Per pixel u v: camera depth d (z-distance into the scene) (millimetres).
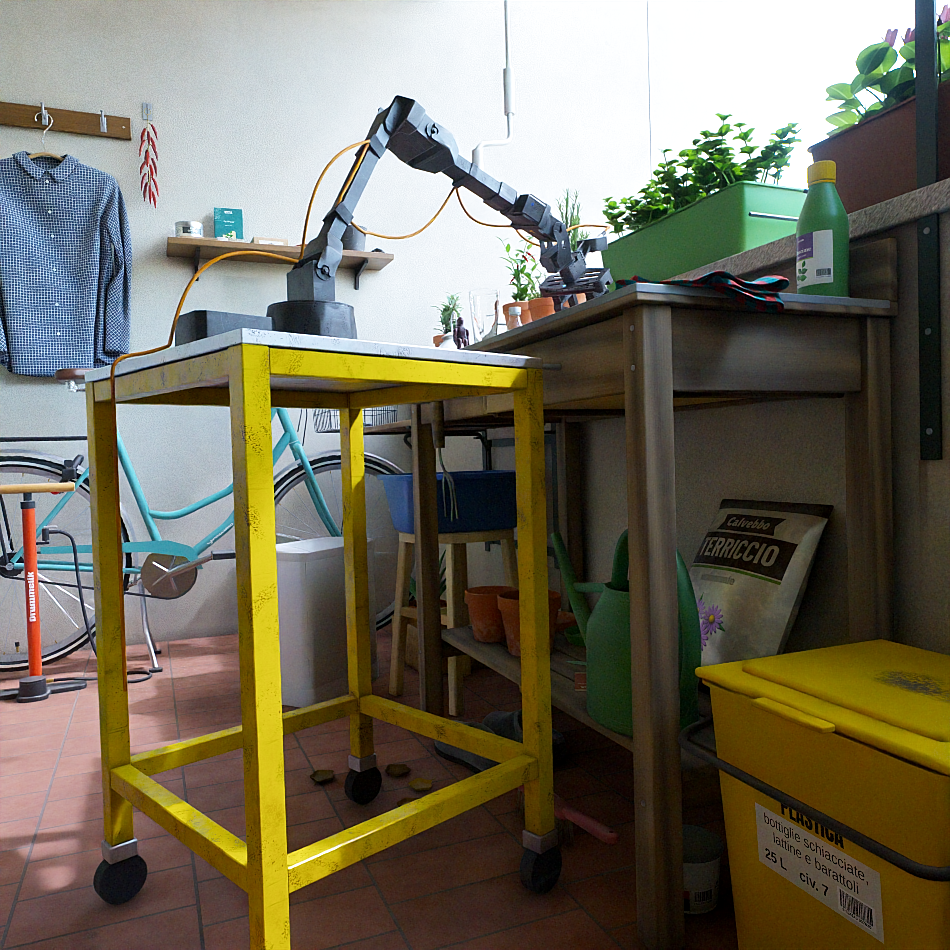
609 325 1058
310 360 865
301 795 1510
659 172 1669
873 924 760
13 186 2611
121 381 1046
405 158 1271
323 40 3052
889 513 1145
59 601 2725
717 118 3794
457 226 3280
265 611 825
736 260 1436
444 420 1664
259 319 1034
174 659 2591
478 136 3311
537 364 1127
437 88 3237
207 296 2900
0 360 2607
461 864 1238
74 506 2739
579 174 3503
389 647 2670
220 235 2847
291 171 3012
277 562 2066
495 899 1137
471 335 3311
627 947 1019
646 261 1750
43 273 2636
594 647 1191
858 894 773
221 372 843
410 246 3202
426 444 1811
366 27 3118
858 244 1209
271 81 2978
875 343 1129
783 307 976
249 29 2944
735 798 937
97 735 1880
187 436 2880
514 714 1715
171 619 2868
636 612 1010
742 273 1425
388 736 1816
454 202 3273
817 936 832
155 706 2093
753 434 1433
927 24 1083
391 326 3175
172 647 2762
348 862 900
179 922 1103
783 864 870
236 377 816
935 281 1087
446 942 1040
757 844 908
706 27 3761
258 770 819
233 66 2924
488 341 1371
